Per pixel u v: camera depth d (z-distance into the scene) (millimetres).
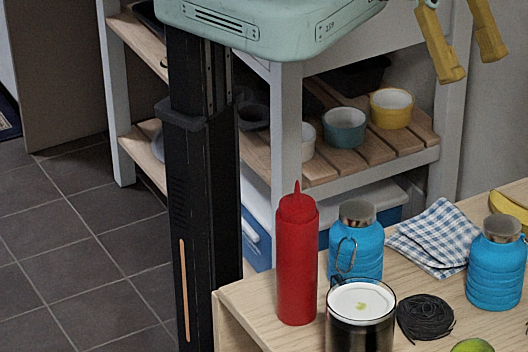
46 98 3341
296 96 2298
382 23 2316
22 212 3208
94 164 3367
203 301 2095
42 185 3298
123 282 2986
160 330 2852
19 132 3484
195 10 1691
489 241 1651
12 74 3285
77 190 3277
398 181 2860
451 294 1734
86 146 3435
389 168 2532
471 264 1685
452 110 2512
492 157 2519
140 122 3522
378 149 2527
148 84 3472
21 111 3326
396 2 2304
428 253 1778
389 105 2635
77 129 3442
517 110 2397
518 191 1915
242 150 2534
